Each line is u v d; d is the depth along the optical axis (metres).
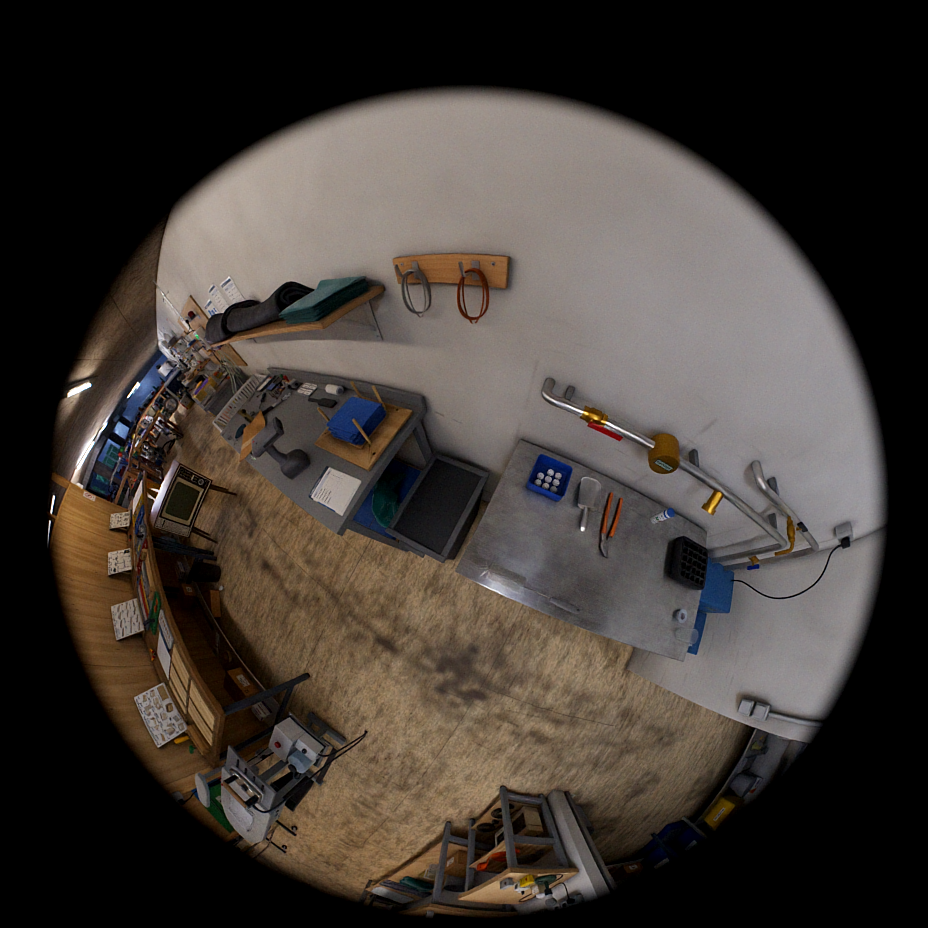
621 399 0.446
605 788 0.680
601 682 1.095
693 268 0.125
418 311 0.437
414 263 0.322
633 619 0.529
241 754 0.431
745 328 0.134
